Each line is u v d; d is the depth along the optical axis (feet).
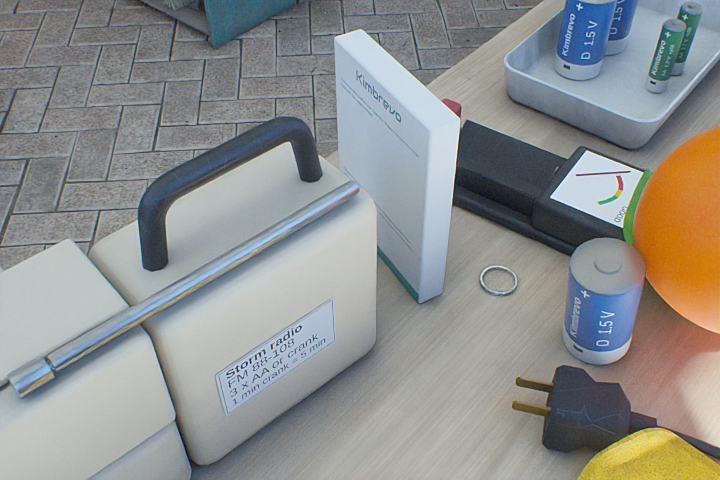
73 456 0.904
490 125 1.700
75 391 0.846
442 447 1.168
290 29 7.650
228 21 7.362
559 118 1.692
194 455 1.104
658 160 1.617
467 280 1.395
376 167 1.291
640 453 1.114
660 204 1.099
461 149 1.593
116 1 8.050
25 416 0.818
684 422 1.195
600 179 1.428
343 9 7.934
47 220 5.841
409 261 1.318
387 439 1.178
